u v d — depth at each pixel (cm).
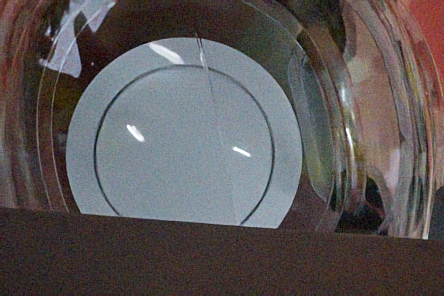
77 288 7.1
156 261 7.6
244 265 7.7
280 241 8.1
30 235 7.8
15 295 7.0
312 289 7.4
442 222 14.1
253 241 8.1
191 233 8.1
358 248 8.1
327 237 8.2
